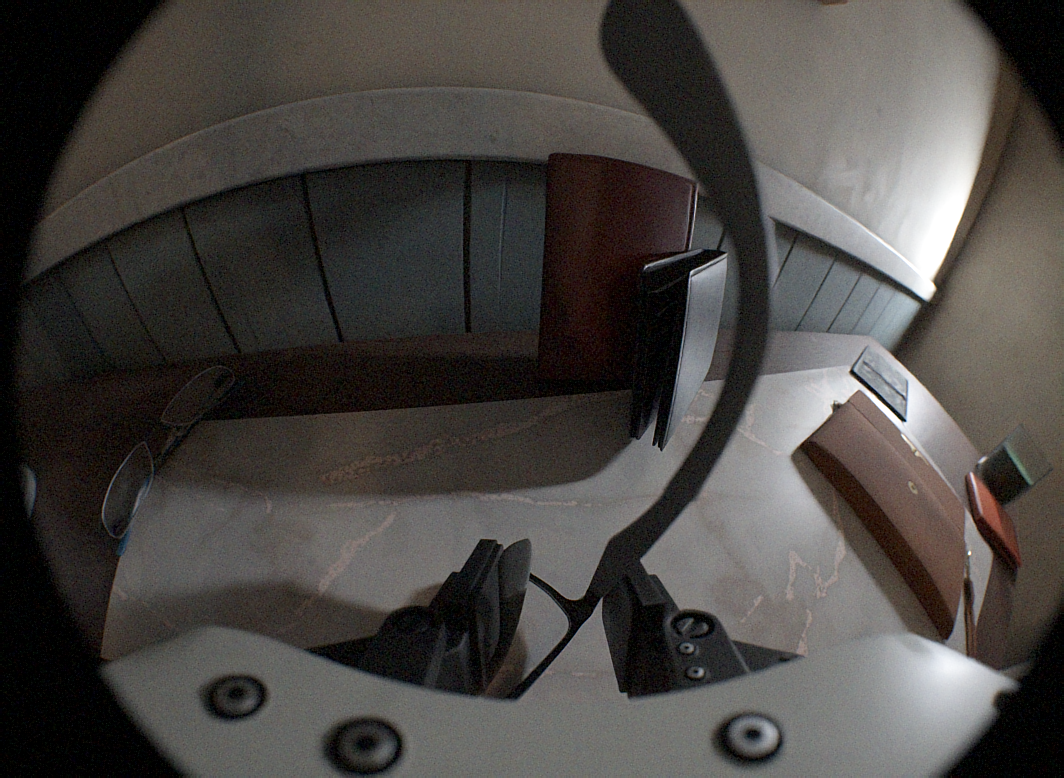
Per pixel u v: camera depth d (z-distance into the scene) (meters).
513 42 0.105
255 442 0.115
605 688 0.074
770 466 0.158
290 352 0.170
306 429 0.129
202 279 0.122
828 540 0.122
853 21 0.083
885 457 0.155
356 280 0.171
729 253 0.233
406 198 0.148
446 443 0.142
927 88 0.111
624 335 0.177
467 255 0.190
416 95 0.103
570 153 0.133
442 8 0.082
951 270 0.387
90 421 0.069
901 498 0.128
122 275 0.081
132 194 0.056
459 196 0.157
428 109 0.110
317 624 0.070
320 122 0.095
